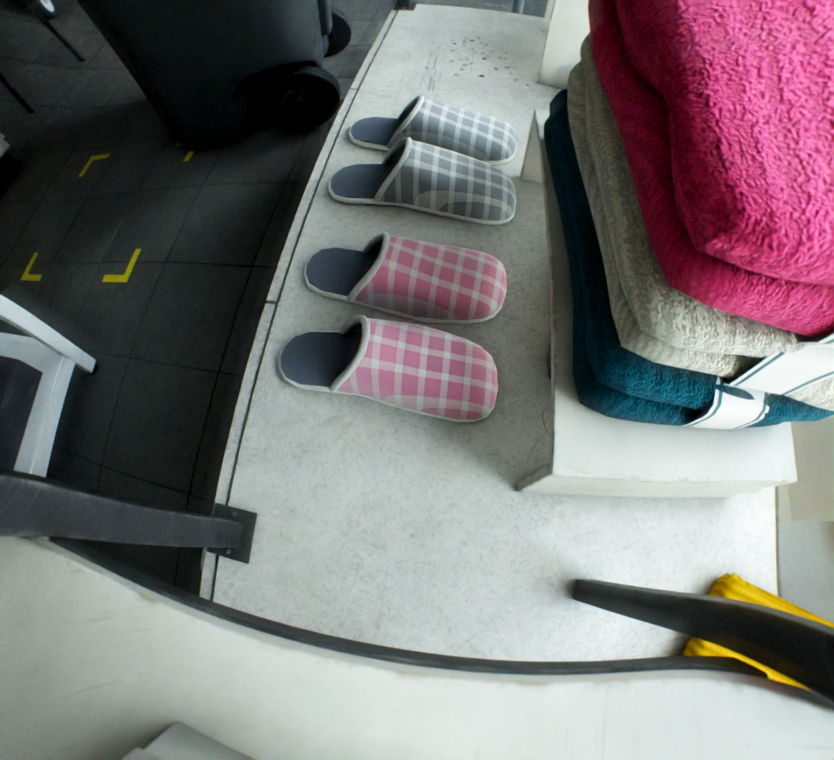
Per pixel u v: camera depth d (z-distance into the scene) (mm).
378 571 470
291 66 1119
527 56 762
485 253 550
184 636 155
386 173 624
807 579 430
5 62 1656
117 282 1164
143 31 837
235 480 505
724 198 140
